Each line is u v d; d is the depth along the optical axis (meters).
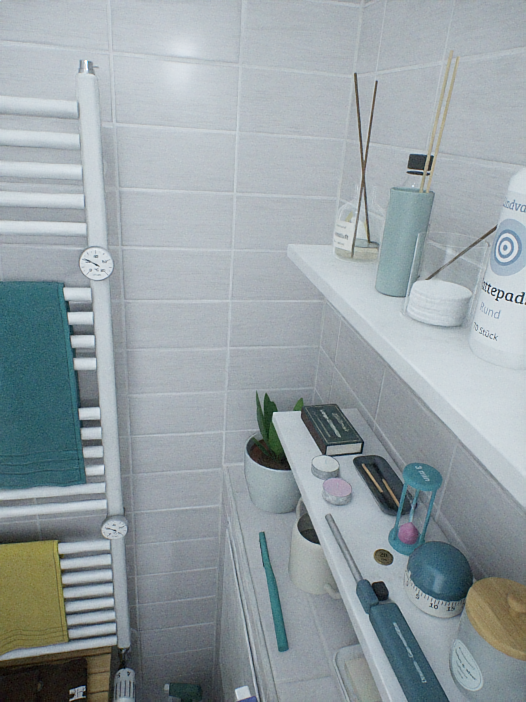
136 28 0.775
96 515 1.142
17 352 0.820
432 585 0.498
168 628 1.340
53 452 0.920
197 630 1.365
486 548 0.541
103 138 0.828
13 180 0.828
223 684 1.153
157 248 0.920
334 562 0.566
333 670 0.738
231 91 0.836
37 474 0.930
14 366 0.824
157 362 1.014
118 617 1.159
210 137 0.859
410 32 0.675
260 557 0.917
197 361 1.030
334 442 0.739
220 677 1.289
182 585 1.284
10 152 0.810
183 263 0.940
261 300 1.003
